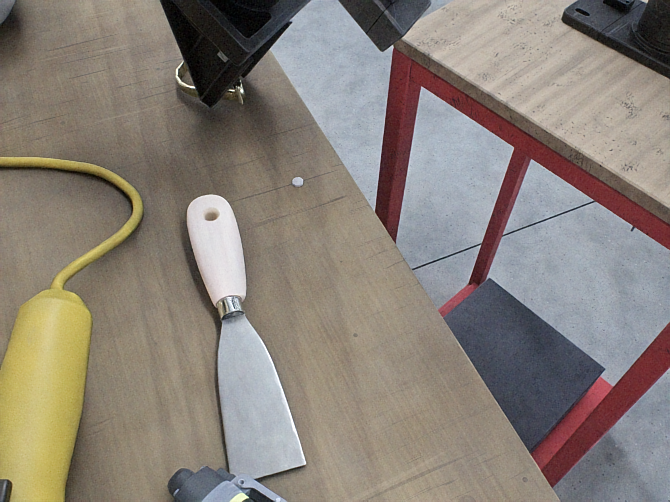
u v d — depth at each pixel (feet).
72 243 1.409
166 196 1.497
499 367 3.606
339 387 1.217
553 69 1.906
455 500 1.097
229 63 1.497
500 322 3.782
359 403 1.199
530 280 4.966
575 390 3.531
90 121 1.644
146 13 1.933
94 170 1.513
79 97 1.699
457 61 1.920
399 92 2.136
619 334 4.694
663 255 5.137
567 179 1.796
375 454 1.142
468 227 5.272
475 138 5.907
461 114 6.102
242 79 1.756
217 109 1.681
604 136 1.737
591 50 1.966
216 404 1.192
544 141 1.778
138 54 1.813
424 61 1.965
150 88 1.726
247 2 1.360
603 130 1.751
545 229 5.275
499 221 3.808
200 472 1.042
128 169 1.546
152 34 1.871
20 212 1.459
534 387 3.537
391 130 2.286
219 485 1.031
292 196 1.504
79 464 1.121
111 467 1.119
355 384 1.222
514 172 3.488
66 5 1.950
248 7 1.370
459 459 1.139
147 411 1.181
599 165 1.682
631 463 4.124
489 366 3.609
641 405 4.365
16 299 1.320
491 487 1.111
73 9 1.938
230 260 1.307
